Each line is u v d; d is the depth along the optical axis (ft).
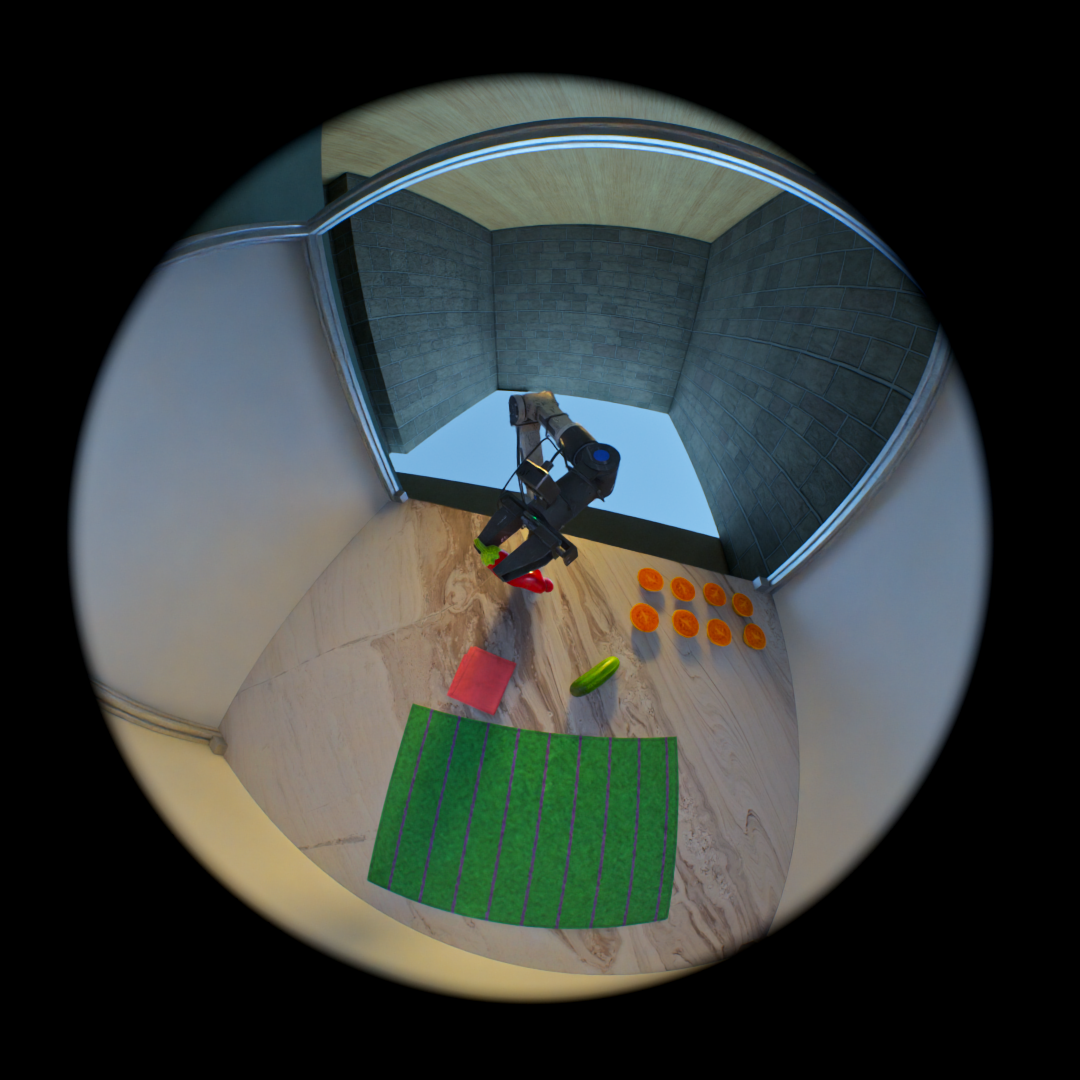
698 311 9.087
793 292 2.701
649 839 0.824
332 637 1.705
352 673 1.528
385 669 1.583
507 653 1.729
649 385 13.446
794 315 2.940
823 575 1.356
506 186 4.397
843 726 0.714
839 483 2.474
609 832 0.890
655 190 3.611
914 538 0.545
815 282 1.930
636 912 0.476
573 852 0.819
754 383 5.084
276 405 1.297
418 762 1.167
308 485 1.812
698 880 0.552
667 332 10.755
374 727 1.288
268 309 0.884
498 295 11.715
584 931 0.422
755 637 1.622
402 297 6.425
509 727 1.364
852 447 2.150
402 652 1.688
